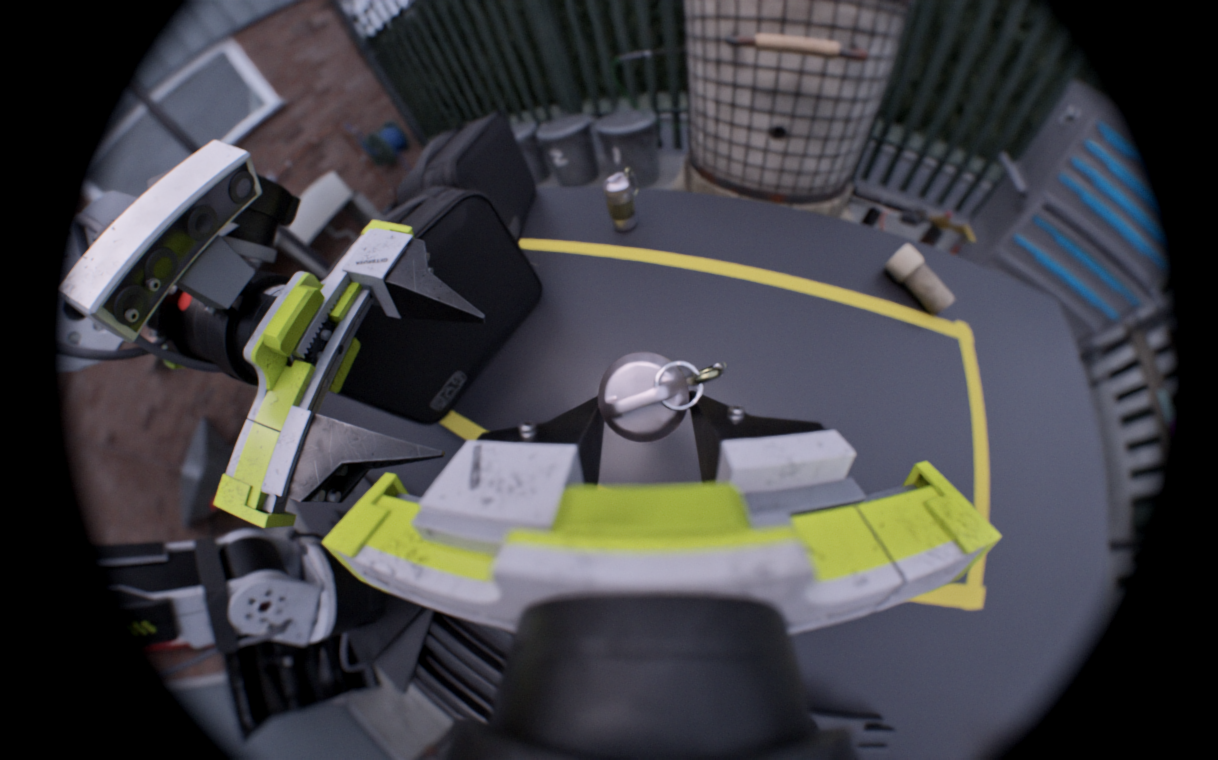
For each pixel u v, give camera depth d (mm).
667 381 107
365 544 54
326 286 108
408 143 1971
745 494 67
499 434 90
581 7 1927
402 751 466
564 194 505
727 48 420
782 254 344
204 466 746
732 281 338
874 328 271
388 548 54
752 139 572
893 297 282
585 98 2989
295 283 92
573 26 1190
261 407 79
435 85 3169
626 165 1564
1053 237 321
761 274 334
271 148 1121
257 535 118
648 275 366
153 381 683
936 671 99
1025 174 352
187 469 846
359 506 64
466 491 63
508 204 411
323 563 150
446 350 282
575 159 1672
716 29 397
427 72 2924
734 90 495
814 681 136
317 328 102
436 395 295
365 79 1507
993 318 230
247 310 77
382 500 69
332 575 149
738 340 301
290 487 69
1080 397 138
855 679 125
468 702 152
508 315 338
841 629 153
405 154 2231
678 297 341
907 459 203
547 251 430
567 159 1664
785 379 270
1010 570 112
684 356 305
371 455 94
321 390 102
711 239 377
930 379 228
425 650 192
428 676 161
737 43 337
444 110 2001
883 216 1263
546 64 1473
